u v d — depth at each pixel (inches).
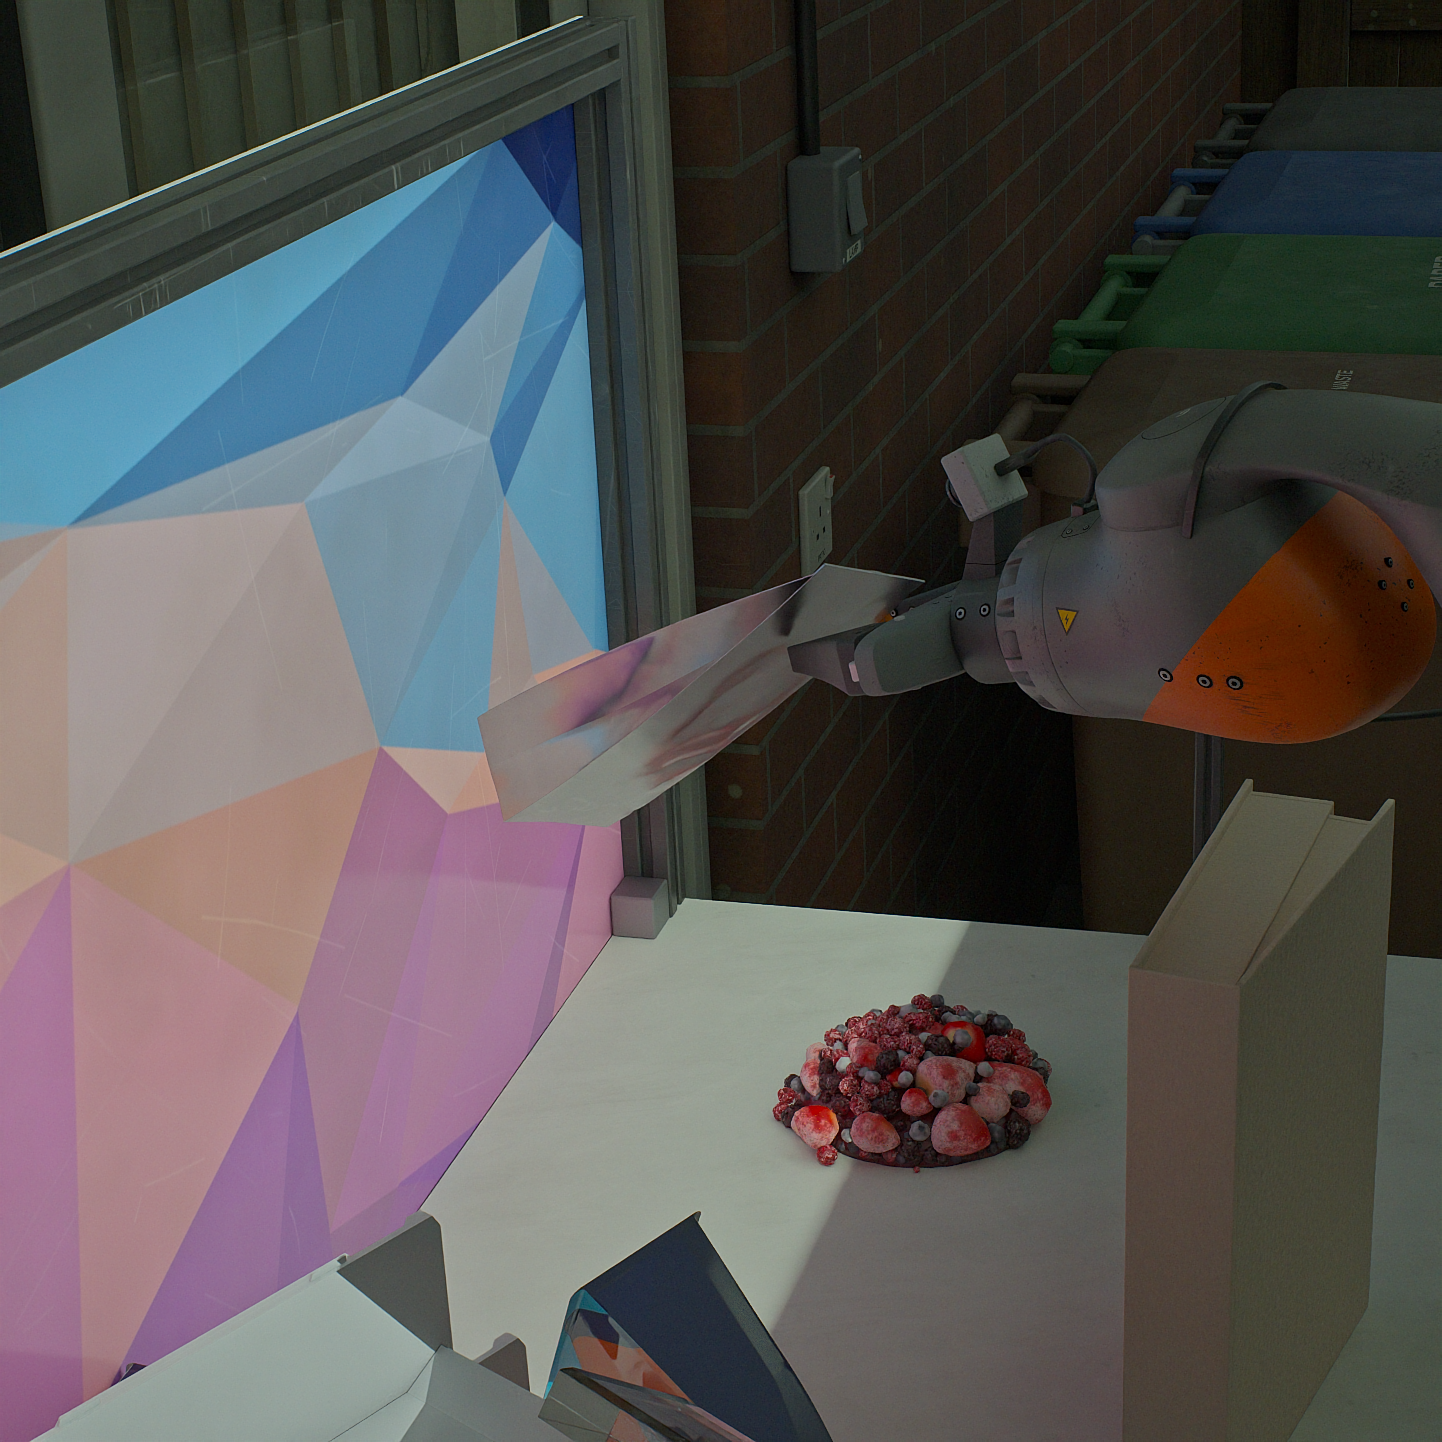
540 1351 63.13
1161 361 111.65
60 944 50.68
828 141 98.84
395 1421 48.28
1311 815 58.31
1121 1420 59.62
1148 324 119.41
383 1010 66.23
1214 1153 52.09
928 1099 70.34
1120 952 81.01
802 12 92.60
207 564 55.64
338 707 62.52
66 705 50.38
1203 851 56.32
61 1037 50.92
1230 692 48.34
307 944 61.62
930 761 123.07
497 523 71.90
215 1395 45.45
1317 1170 57.31
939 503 121.26
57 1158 51.03
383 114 61.53
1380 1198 67.58
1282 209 140.85
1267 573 47.35
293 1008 61.08
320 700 61.52
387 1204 67.22
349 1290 47.37
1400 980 78.47
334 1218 64.04
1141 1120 52.60
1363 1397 59.96
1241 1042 51.09
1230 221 140.12
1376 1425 59.00
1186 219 144.12
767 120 91.09
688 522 92.30
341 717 62.72
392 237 63.92
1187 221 143.61
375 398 63.53
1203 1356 53.91
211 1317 57.88
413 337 65.54
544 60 68.80
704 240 88.81
